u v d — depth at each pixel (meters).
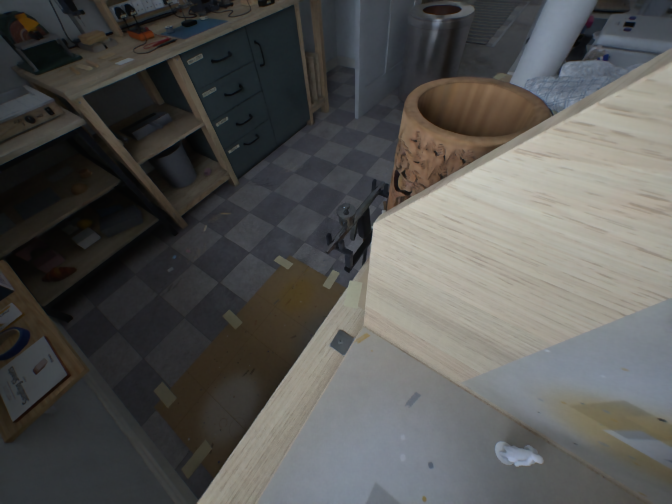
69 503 0.639
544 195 0.113
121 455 0.903
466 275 0.180
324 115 2.510
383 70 2.391
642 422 0.182
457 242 0.162
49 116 1.079
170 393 1.168
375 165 2.013
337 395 0.349
